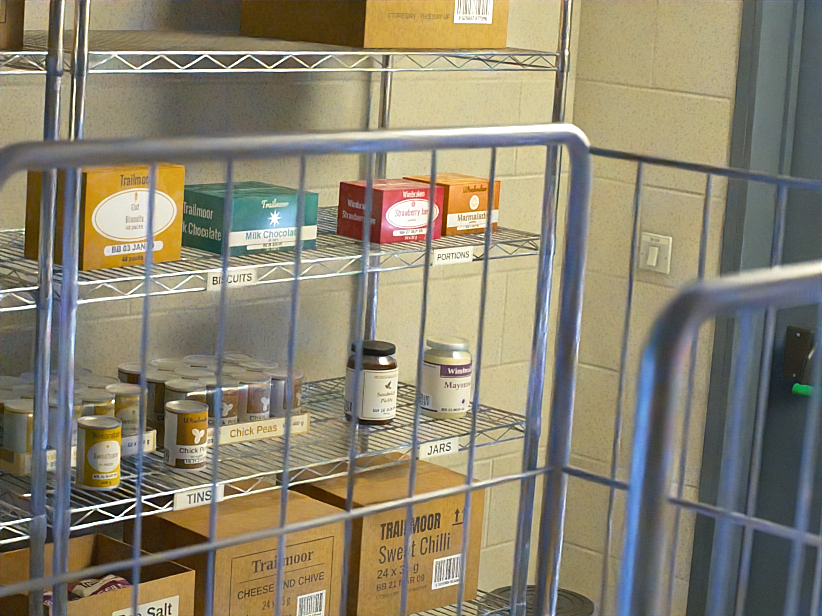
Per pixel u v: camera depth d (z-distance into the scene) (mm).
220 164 3956
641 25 4590
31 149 1607
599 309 4727
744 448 4564
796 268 1224
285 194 3510
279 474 3971
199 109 3894
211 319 4000
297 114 4089
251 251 3457
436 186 3767
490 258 3797
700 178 4502
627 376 4681
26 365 3676
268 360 4134
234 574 3545
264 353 4122
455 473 4055
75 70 3011
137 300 3851
